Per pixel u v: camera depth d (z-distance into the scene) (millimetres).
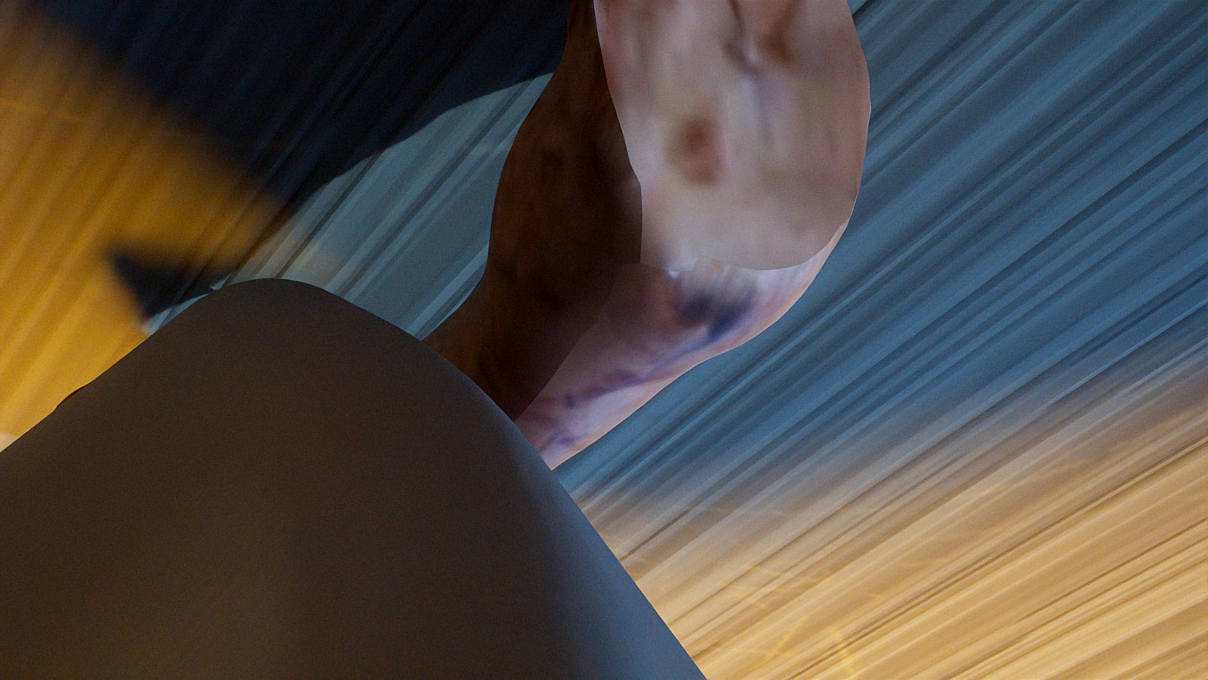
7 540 55
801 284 91
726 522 141
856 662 156
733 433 132
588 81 89
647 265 89
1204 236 111
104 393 63
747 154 90
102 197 120
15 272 127
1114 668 152
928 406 127
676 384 129
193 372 56
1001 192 110
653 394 99
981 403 126
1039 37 101
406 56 107
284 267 123
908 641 152
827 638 153
